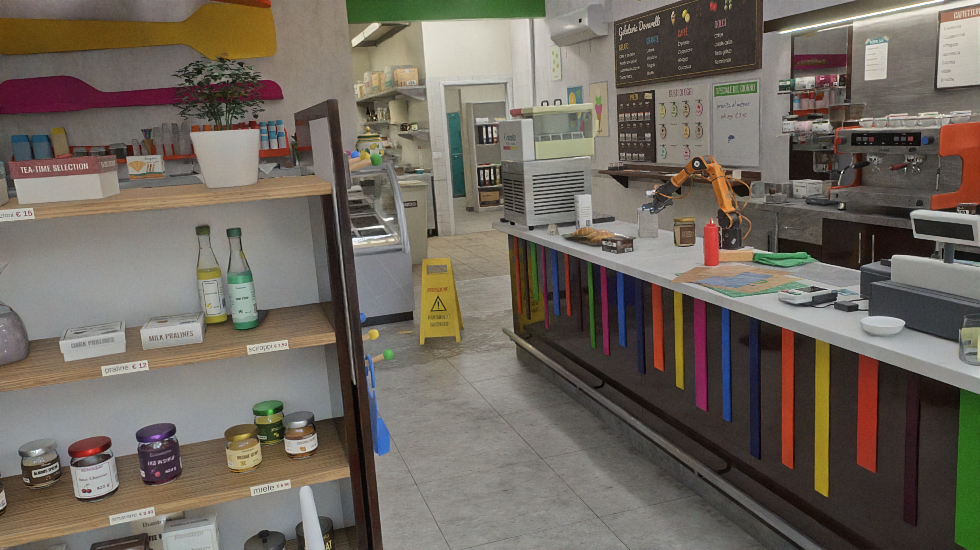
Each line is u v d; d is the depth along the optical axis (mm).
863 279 2466
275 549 1869
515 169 4543
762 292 2654
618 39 7889
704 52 6519
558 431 3934
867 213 4418
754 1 5848
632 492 3257
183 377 1968
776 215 5065
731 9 6116
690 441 3185
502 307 6627
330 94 9008
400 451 3824
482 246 9962
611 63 8162
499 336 5740
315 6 8805
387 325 6285
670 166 7299
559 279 4316
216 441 1998
